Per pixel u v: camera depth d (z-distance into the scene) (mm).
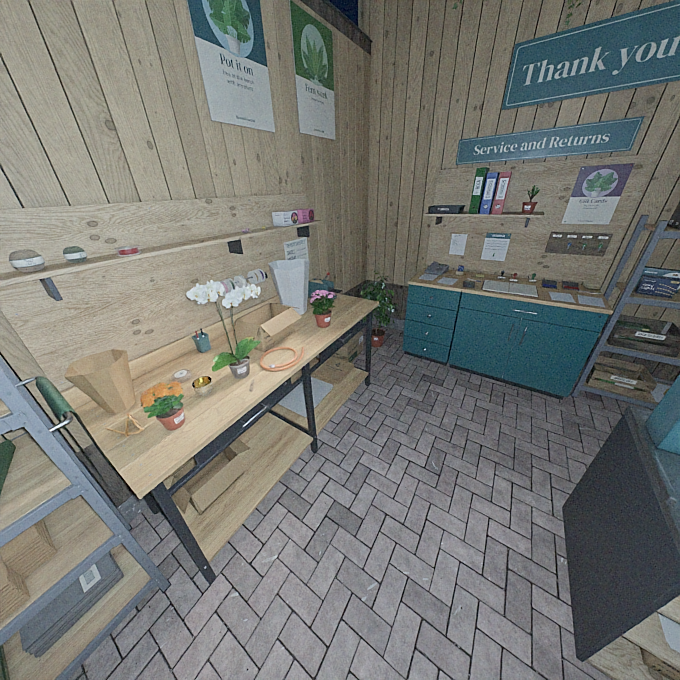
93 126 1095
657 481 869
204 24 1331
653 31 1659
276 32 1679
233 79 1511
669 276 1935
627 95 1817
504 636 1143
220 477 1476
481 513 1577
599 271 2241
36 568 969
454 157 2502
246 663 1106
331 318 1982
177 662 1119
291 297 1941
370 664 1091
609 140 1923
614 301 2282
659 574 766
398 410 2329
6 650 1073
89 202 1137
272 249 2042
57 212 1053
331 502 1663
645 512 882
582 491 1325
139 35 1148
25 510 830
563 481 1721
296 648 1137
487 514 1567
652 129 1817
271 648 1142
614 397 2213
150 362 1460
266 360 1519
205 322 1708
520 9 1925
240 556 1434
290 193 2089
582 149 2013
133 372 1400
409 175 2779
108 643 1171
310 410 1767
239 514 1456
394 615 1213
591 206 2110
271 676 1074
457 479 1761
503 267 2622
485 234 2594
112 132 1148
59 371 1168
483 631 1159
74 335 1182
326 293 1743
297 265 2095
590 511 1206
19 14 889
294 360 1497
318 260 2598
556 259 2368
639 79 1757
